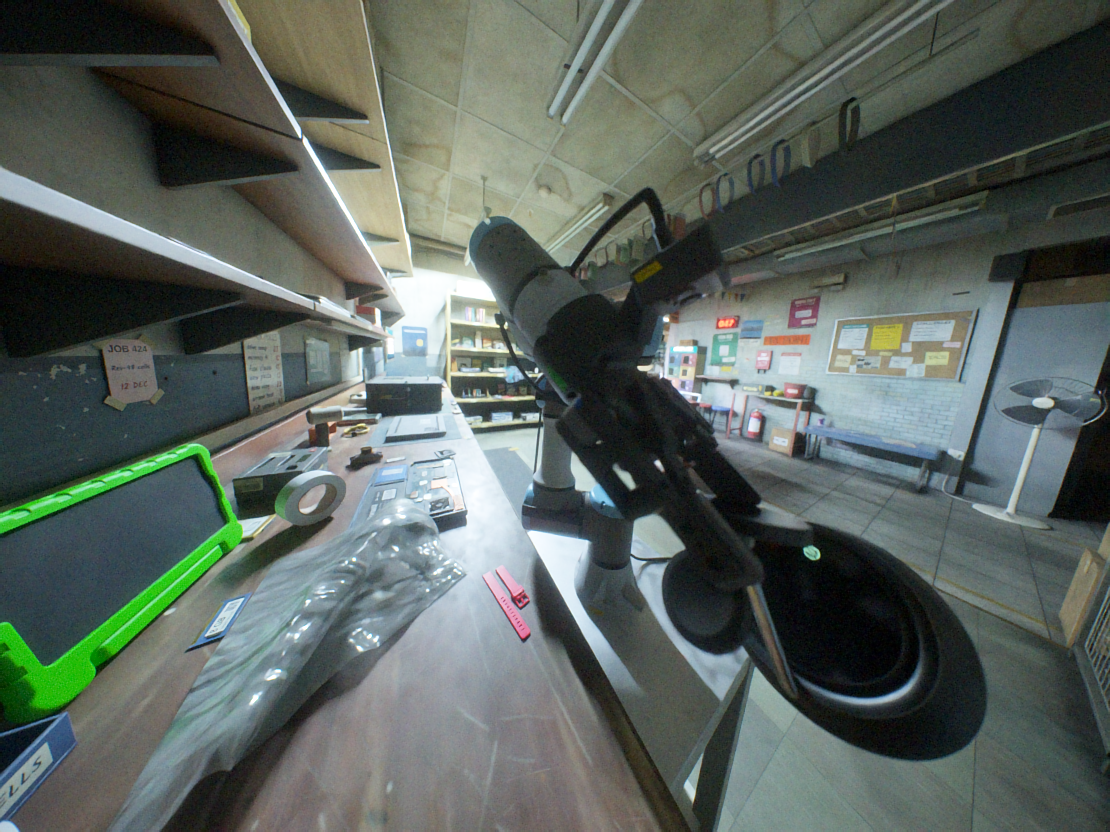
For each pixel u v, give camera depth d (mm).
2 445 312
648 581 501
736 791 623
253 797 199
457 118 1486
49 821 182
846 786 633
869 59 1078
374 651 304
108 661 278
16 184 151
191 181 521
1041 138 1004
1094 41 908
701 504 107
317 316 684
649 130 1494
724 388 4166
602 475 109
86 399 392
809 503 2028
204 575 389
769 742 709
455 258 3272
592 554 449
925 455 2223
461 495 624
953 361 2290
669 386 199
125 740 223
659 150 1631
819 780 642
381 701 261
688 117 1395
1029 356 2011
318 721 244
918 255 2460
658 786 215
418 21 1053
